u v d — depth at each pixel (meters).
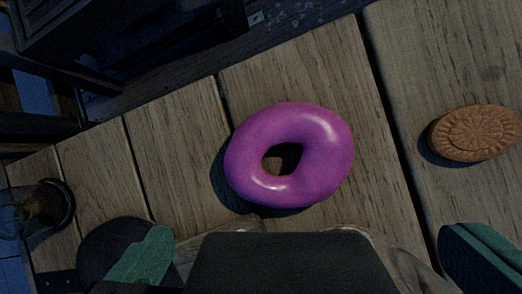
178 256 0.364
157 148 0.383
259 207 0.330
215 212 0.356
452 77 0.242
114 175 0.422
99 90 0.919
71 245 0.482
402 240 0.272
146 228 0.388
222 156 0.343
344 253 0.057
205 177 0.356
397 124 0.264
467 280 0.103
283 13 0.751
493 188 0.239
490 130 0.227
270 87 0.309
